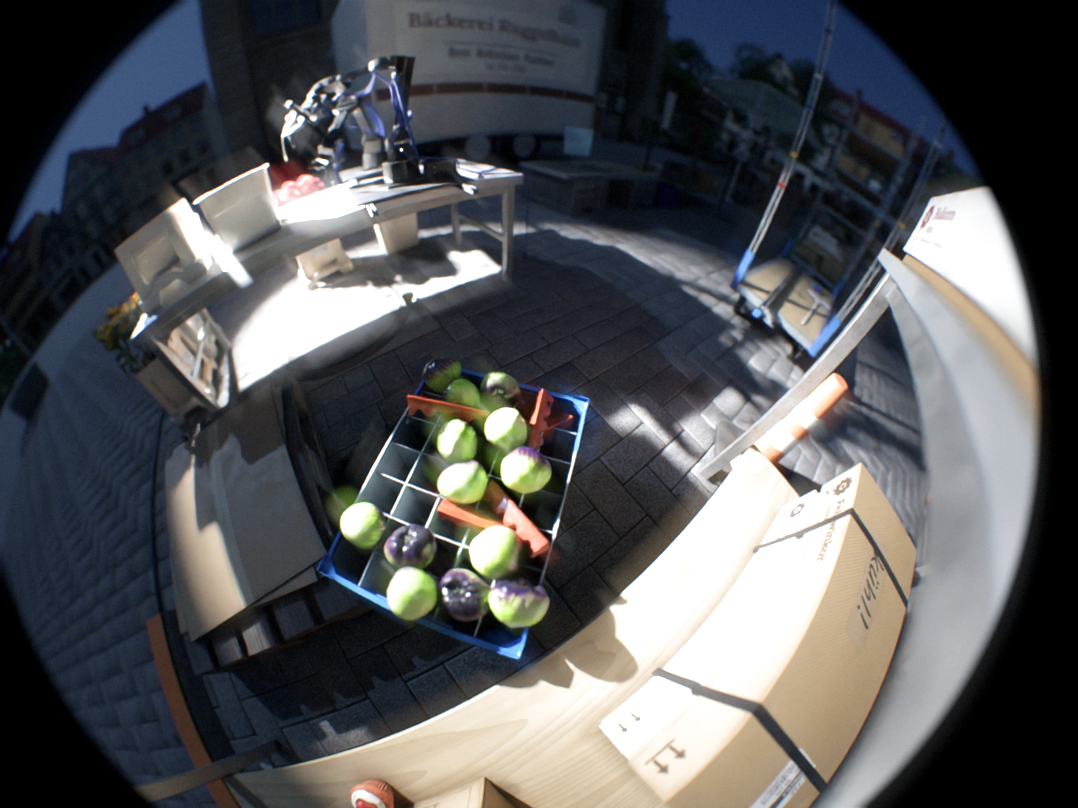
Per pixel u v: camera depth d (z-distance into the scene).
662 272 1.512
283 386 0.798
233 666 0.388
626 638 0.406
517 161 3.173
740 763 0.109
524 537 0.450
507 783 0.252
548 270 1.436
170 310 0.501
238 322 1.251
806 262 1.700
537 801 0.226
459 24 1.341
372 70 0.451
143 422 0.853
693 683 0.263
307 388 0.978
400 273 1.414
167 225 0.404
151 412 0.891
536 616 0.360
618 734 0.254
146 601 0.435
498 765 0.275
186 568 0.434
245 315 1.284
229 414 0.707
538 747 0.296
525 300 1.268
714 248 1.890
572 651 0.399
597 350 1.099
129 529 0.558
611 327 1.187
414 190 0.716
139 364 0.614
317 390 0.971
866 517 0.248
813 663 0.157
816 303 1.191
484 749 0.293
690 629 0.403
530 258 1.504
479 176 0.894
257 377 1.012
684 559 0.481
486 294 1.290
